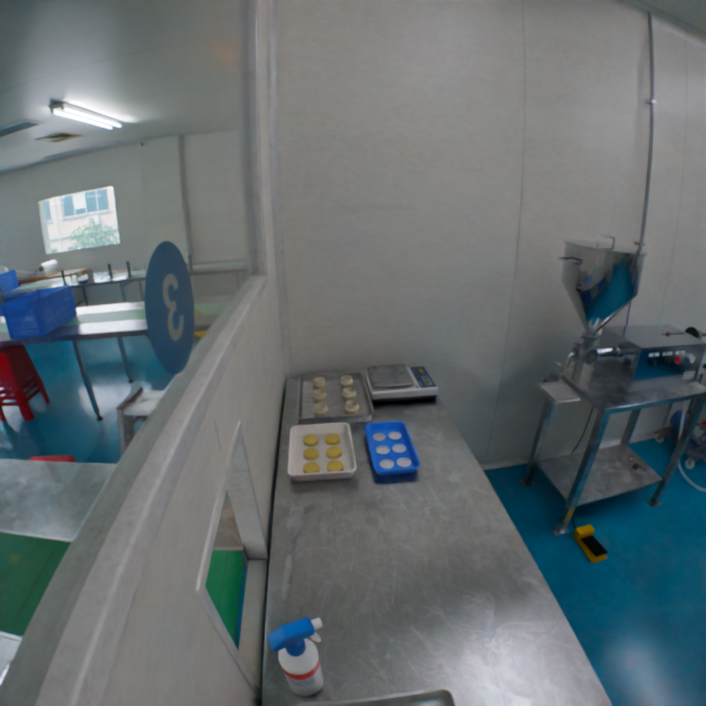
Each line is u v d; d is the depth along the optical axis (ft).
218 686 1.258
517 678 1.781
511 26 4.235
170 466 1.199
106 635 0.632
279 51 4.189
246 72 3.219
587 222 5.579
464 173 5.123
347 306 5.757
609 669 3.279
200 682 1.095
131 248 18.514
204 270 14.464
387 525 3.115
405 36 4.249
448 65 4.461
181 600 1.128
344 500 3.412
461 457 3.953
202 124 14.877
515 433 7.142
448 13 4.129
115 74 7.257
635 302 6.289
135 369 11.794
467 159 5.043
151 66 7.314
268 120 4.450
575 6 4.078
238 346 2.588
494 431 7.050
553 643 1.962
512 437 7.174
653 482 5.604
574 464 6.337
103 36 5.159
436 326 6.043
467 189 5.222
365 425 4.406
